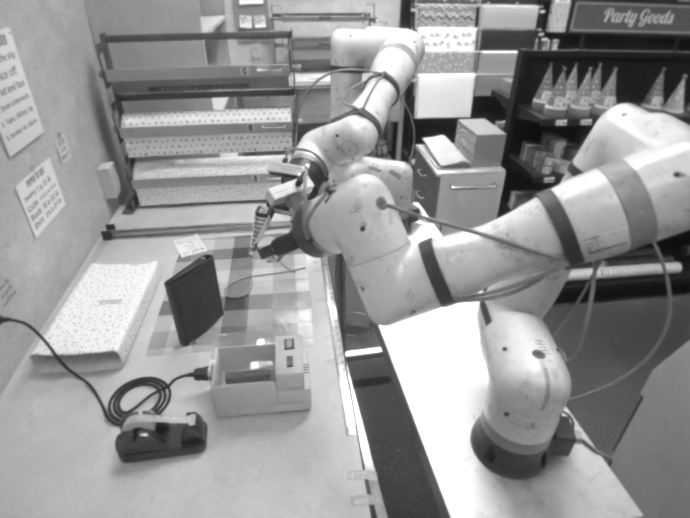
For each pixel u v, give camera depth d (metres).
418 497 1.767
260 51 4.068
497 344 0.850
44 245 1.255
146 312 1.268
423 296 0.666
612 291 2.792
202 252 1.532
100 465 0.878
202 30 1.689
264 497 0.831
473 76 3.971
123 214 1.762
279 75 1.605
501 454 0.856
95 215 1.600
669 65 2.467
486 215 2.589
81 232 1.484
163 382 1.051
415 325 1.236
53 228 1.309
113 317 1.159
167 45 1.691
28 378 1.061
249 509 0.811
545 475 0.871
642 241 0.598
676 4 2.292
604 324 2.628
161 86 1.587
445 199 2.500
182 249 1.545
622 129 0.679
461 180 2.449
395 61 1.255
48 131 1.308
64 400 1.009
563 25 4.098
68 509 0.803
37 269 1.212
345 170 1.571
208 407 1.000
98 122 1.667
